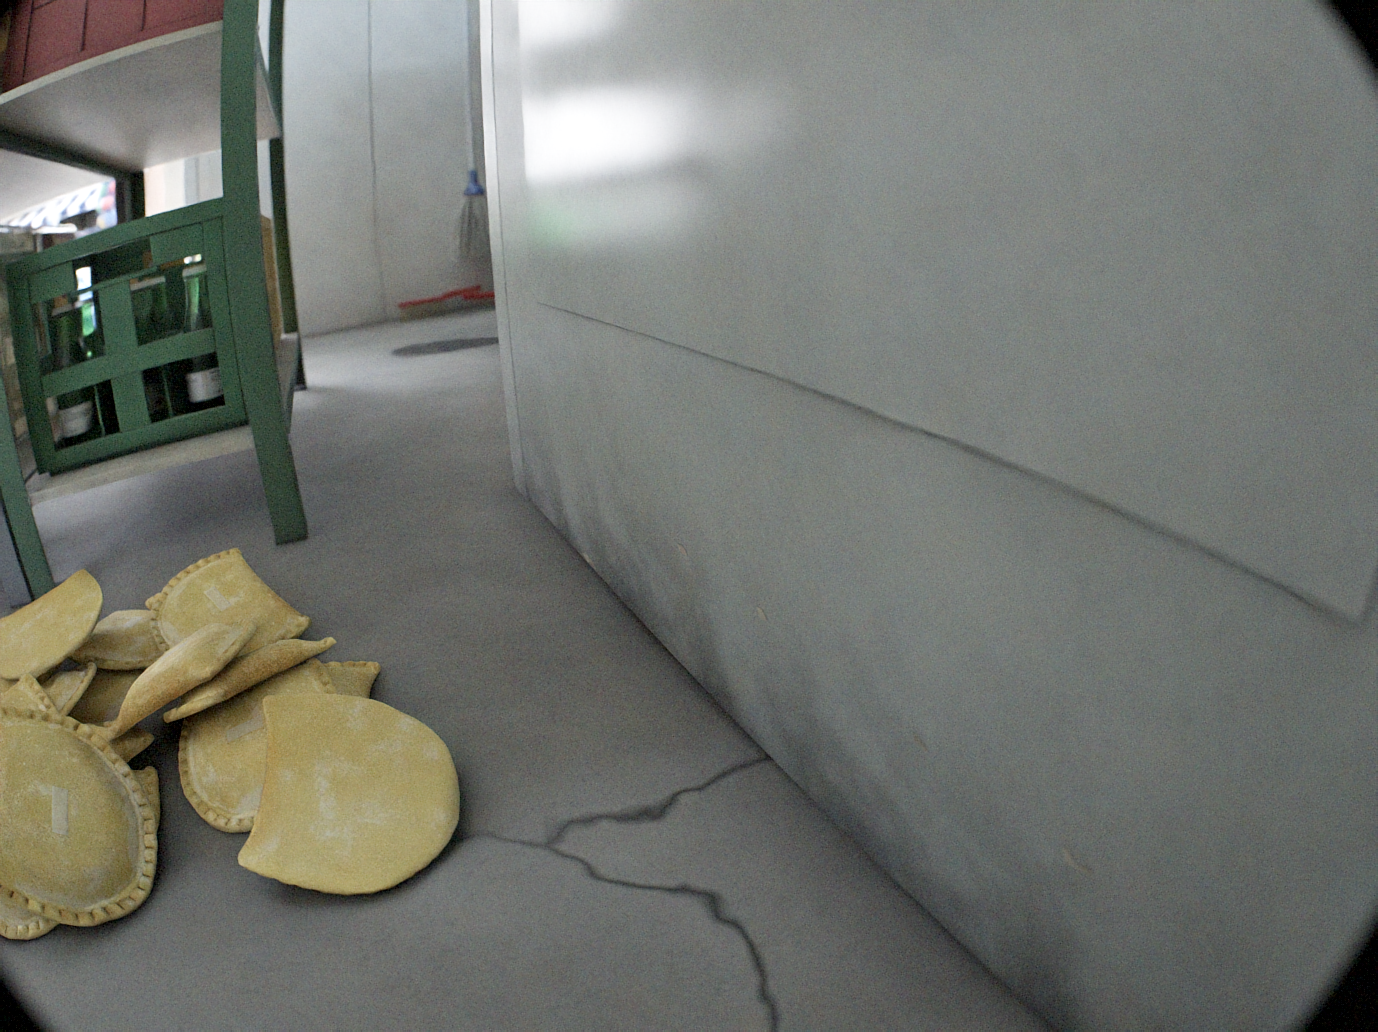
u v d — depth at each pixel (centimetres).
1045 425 20.0
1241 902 14.4
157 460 64.0
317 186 209.9
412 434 107.4
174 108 76.5
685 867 34.6
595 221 47.2
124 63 49.9
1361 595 11.1
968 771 26.0
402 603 60.9
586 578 64.0
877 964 27.8
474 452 97.5
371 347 187.2
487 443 100.8
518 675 51.0
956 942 28.2
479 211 227.0
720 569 42.1
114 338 61.6
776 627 37.7
